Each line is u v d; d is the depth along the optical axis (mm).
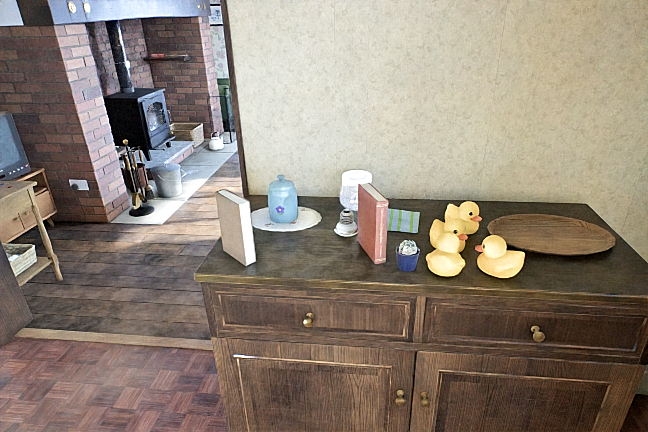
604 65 1344
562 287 1074
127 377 2041
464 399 1266
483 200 1589
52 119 3186
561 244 1258
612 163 1475
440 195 1600
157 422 1813
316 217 1461
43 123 3213
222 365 1326
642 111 1391
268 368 1303
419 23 1352
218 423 1803
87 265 2955
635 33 1296
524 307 1104
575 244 1257
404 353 1220
